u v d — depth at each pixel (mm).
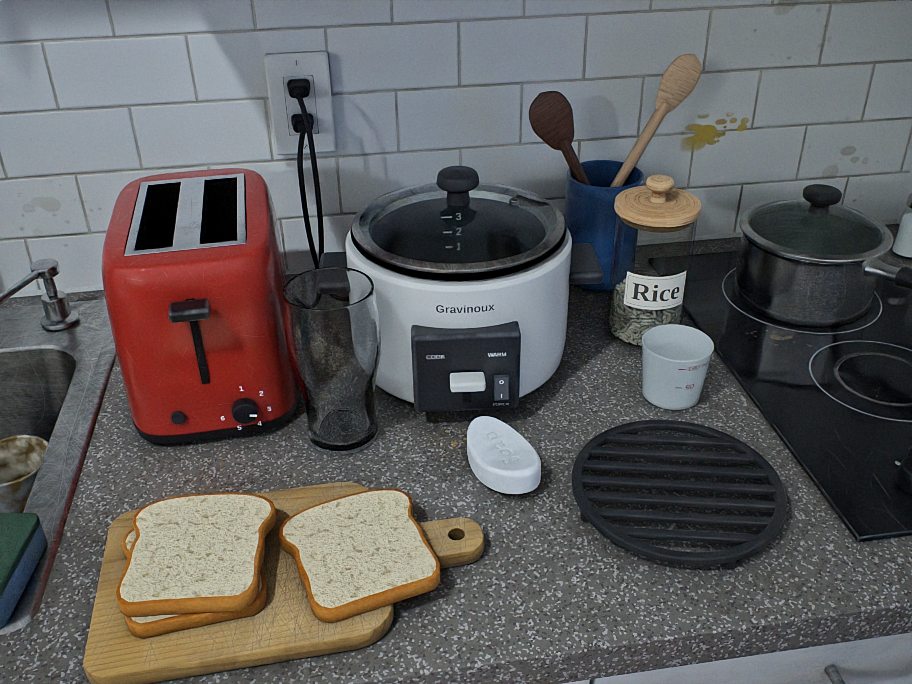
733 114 1122
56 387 1019
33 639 656
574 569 708
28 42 951
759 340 980
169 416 822
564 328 901
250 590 639
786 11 1063
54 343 1000
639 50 1060
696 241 1204
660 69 1076
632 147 1124
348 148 1067
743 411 881
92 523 759
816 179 1190
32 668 635
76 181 1036
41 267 990
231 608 637
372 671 629
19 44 950
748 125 1133
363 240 840
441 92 1049
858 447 822
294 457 829
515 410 887
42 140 1006
